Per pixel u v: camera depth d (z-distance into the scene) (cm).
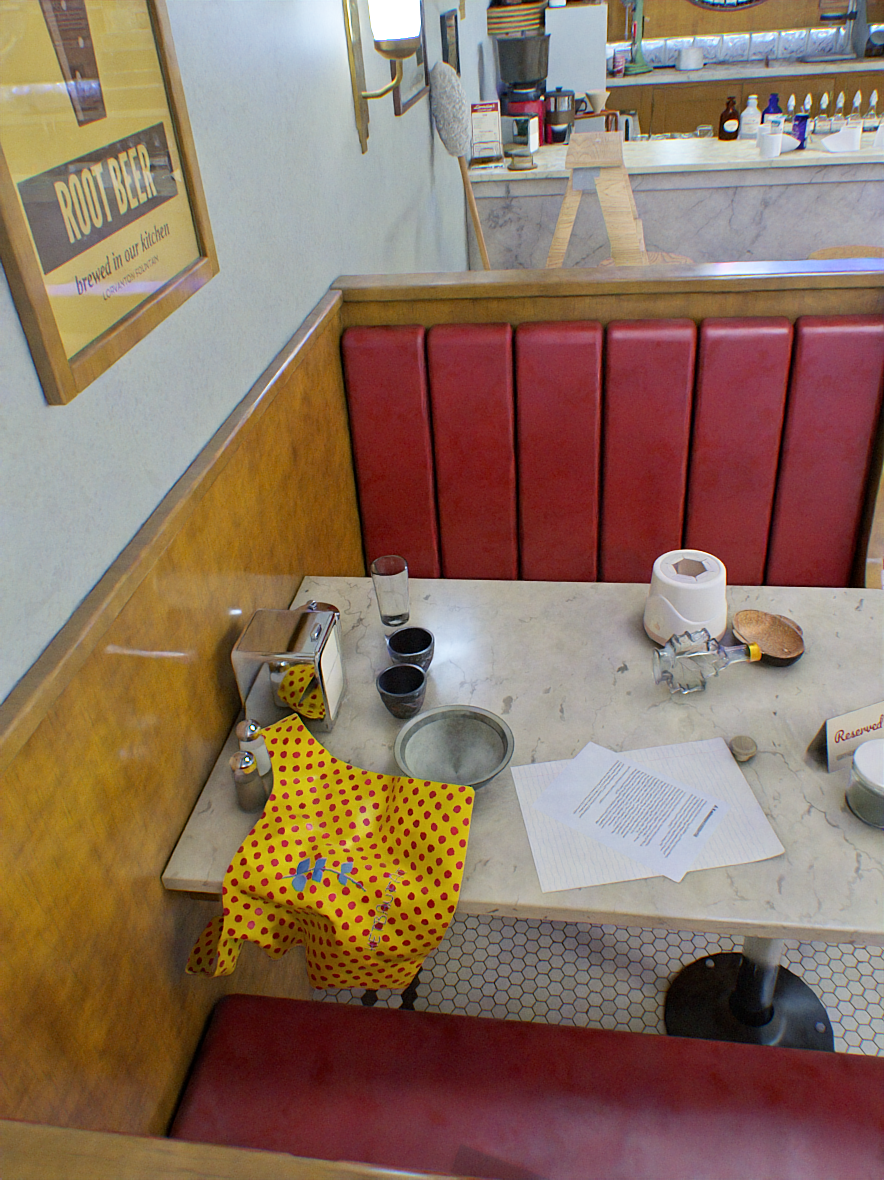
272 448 155.0
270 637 133.3
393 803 120.3
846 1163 111.3
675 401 186.6
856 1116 115.5
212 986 135.6
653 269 183.1
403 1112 120.0
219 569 134.4
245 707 136.0
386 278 191.5
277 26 157.7
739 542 199.9
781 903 108.1
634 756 129.0
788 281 175.7
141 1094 114.7
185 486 122.1
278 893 114.9
